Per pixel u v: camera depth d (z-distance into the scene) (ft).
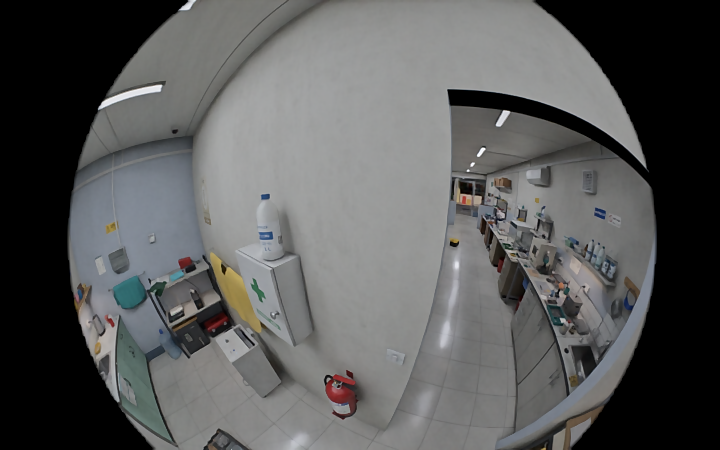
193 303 5.213
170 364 3.257
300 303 2.226
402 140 1.166
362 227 1.559
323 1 0.780
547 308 3.476
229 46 1.158
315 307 2.308
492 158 12.210
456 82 0.811
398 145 1.193
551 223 5.921
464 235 20.387
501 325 6.491
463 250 15.815
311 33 1.092
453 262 13.489
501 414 2.566
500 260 11.125
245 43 1.278
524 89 0.558
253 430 2.512
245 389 3.895
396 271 1.515
